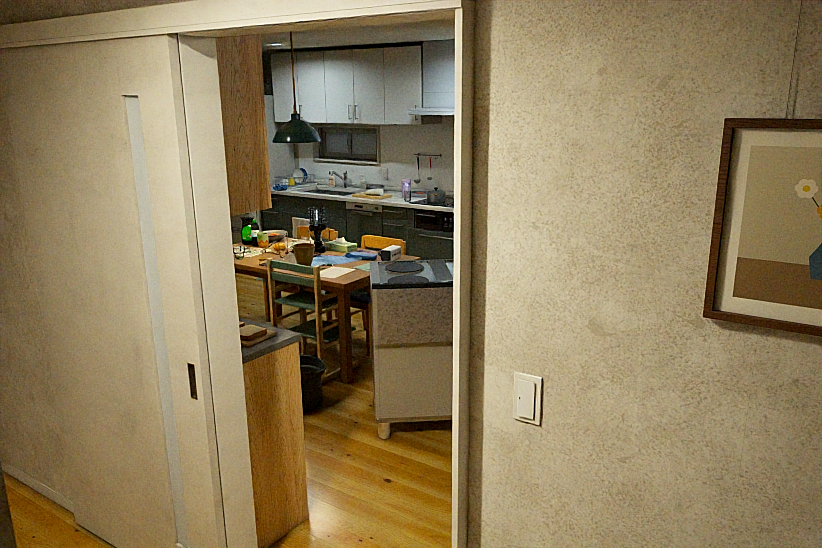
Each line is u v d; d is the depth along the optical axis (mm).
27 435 3229
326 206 6906
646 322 1392
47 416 3061
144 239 2269
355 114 6726
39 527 3020
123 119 2161
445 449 3644
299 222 7107
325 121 7016
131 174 2210
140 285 2319
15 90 2492
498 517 1726
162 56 1985
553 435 1579
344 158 7502
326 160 7551
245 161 2465
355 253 4885
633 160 1333
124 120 2162
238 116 2409
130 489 2683
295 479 2954
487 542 1766
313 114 7086
